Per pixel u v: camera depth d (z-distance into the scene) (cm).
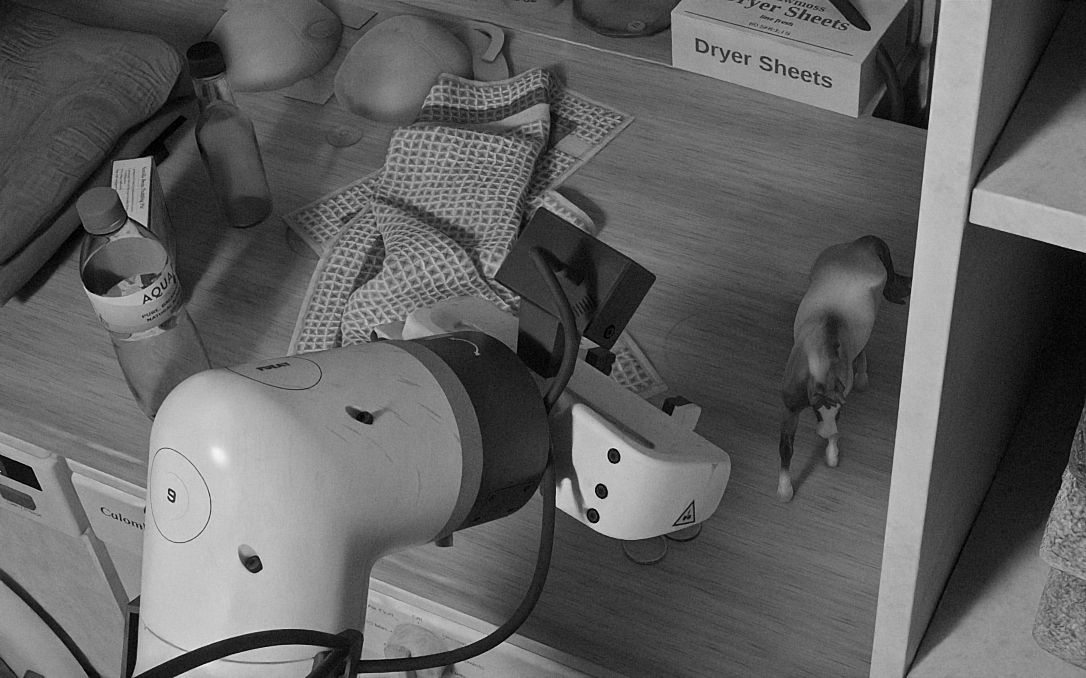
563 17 157.3
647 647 108.3
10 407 127.5
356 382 77.4
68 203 135.8
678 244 134.5
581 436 86.7
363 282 133.4
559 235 87.4
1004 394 91.9
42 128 141.0
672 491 86.2
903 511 79.4
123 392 127.7
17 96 143.3
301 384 75.4
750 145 142.3
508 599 111.8
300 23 153.2
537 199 136.3
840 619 108.7
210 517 73.1
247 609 74.0
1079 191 64.3
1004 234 75.7
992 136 65.9
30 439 128.5
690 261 133.0
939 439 76.1
